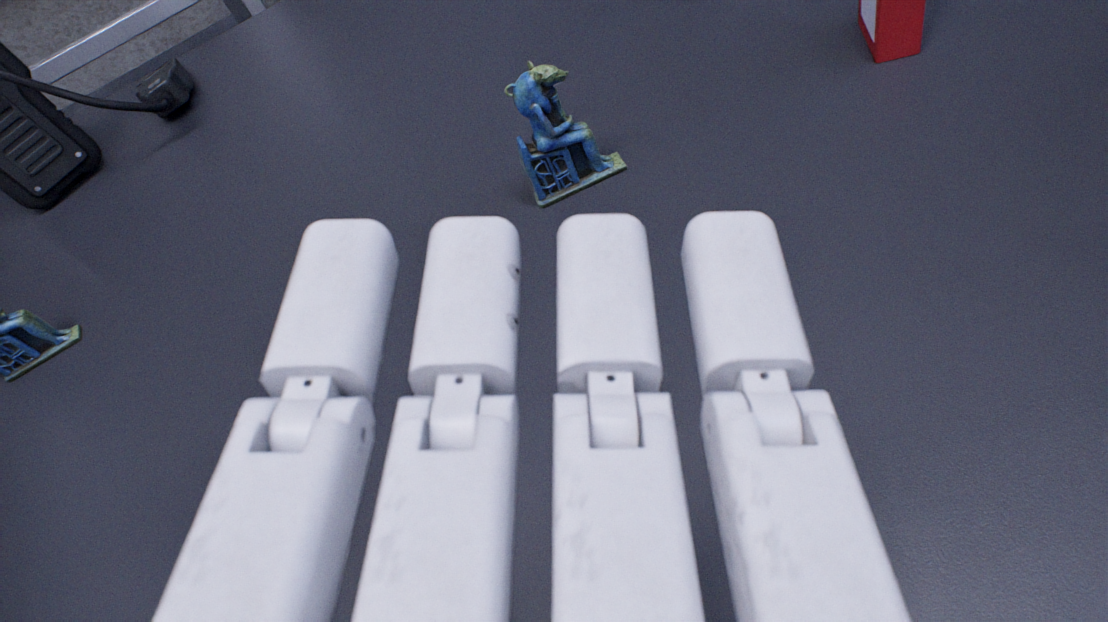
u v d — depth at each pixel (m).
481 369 0.090
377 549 0.071
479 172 0.362
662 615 0.065
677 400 0.244
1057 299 0.223
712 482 0.087
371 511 0.256
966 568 0.186
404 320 0.312
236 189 0.430
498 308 0.095
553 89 0.292
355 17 0.531
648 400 0.086
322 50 0.514
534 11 0.448
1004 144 0.267
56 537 0.298
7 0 0.888
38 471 0.328
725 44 0.362
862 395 0.224
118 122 0.552
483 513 0.074
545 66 0.285
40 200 0.486
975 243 0.245
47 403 0.358
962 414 0.211
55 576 0.285
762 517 0.073
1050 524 0.186
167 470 0.302
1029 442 0.200
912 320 0.234
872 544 0.070
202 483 0.291
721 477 0.081
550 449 0.248
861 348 0.234
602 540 0.071
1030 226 0.242
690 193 0.304
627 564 0.069
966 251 0.244
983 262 0.239
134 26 0.782
